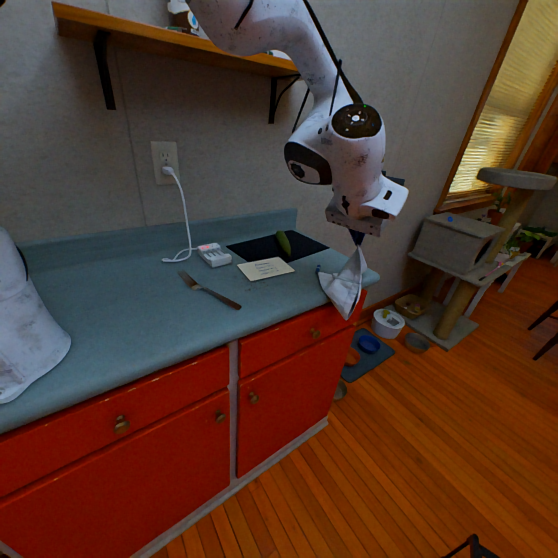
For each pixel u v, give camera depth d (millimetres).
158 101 653
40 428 407
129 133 650
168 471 663
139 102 633
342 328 844
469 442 1206
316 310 719
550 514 993
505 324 2012
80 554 617
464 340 1815
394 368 1551
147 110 649
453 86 1282
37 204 614
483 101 1470
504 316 2103
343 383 1386
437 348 1726
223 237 921
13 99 520
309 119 448
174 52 566
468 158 1803
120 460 544
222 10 303
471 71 1307
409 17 954
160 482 666
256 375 696
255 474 1020
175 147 717
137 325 532
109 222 716
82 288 626
